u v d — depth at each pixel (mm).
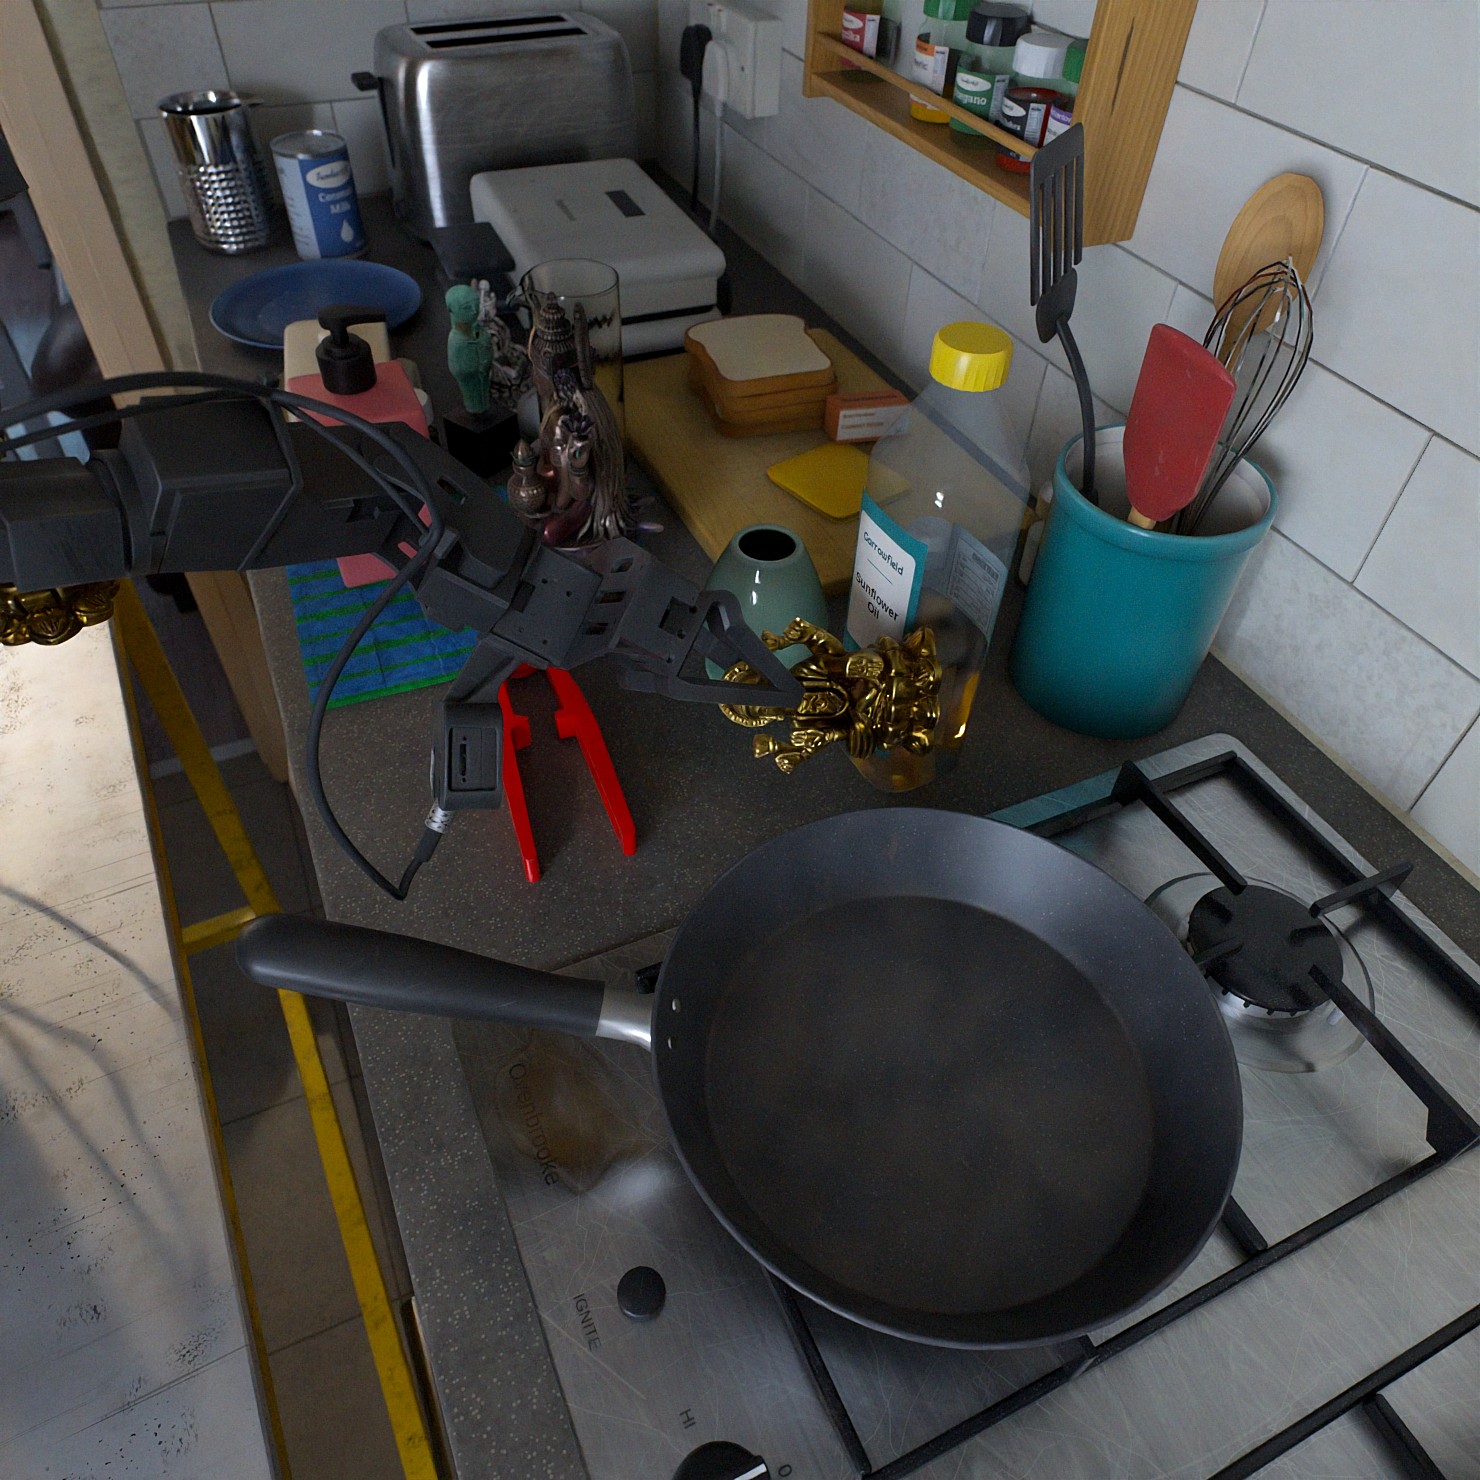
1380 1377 427
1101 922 508
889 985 507
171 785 1835
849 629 616
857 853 534
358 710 693
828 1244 424
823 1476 408
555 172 1103
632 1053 527
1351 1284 463
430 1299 452
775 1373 432
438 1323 445
